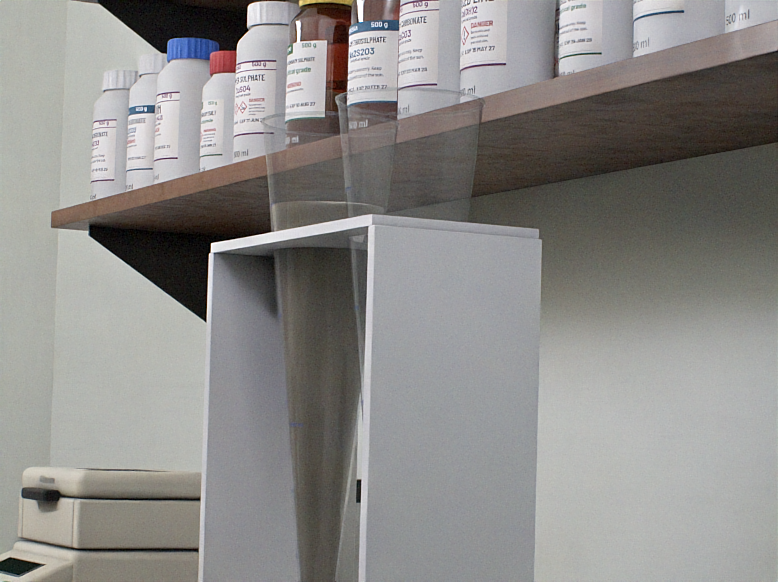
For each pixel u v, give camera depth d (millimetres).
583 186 1915
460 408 1431
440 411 1423
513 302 1458
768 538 1642
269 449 1670
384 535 1396
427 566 1412
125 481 2116
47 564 2106
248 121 2050
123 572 2105
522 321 1461
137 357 2922
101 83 3125
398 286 1411
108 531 2104
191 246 2551
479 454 1437
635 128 1604
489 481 1440
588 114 1542
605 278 1873
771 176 1666
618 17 1538
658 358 1792
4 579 2108
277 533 1670
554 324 1946
